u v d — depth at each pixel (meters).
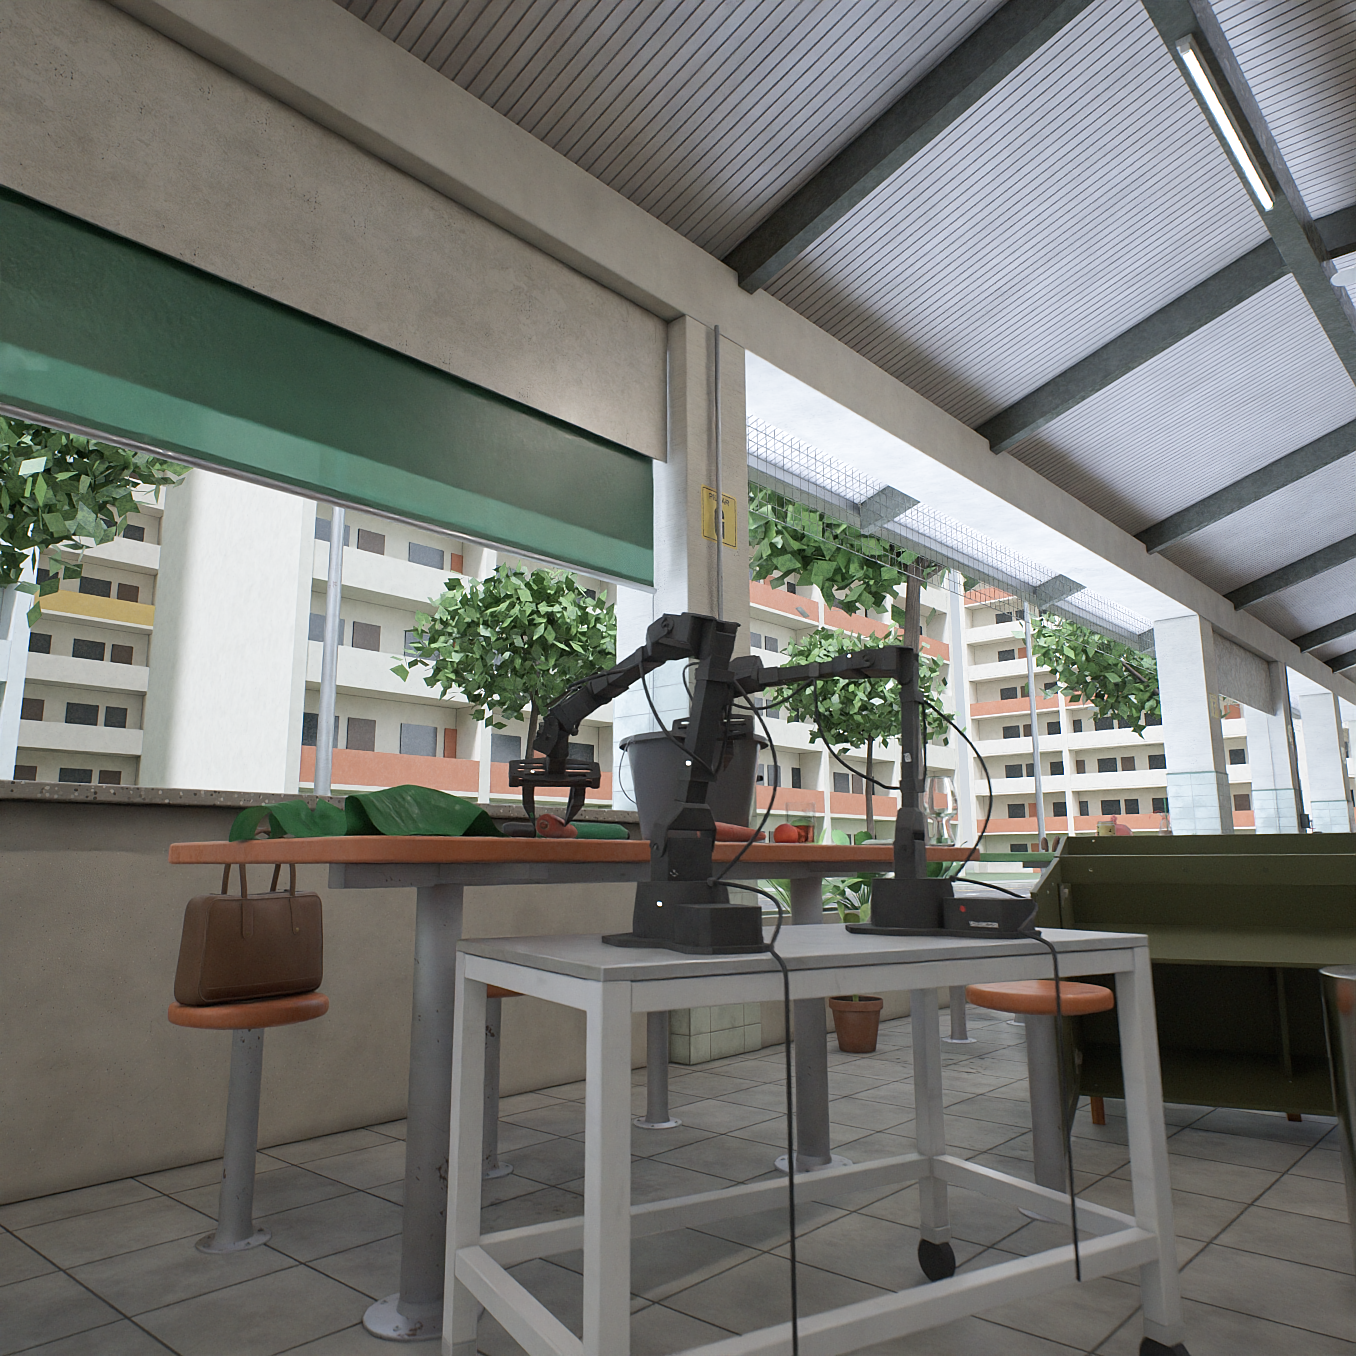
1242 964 2.673
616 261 3.956
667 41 3.641
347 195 3.192
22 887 2.303
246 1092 2.014
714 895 1.357
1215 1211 2.134
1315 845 2.972
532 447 3.680
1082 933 1.548
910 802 1.614
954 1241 1.966
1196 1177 2.364
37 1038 2.288
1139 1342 1.554
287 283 2.998
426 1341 1.564
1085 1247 1.373
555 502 3.730
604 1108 1.049
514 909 3.311
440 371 3.423
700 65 3.752
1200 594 9.554
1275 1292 1.734
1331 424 7.603
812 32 3.741
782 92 3.936
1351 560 10.501
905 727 1.637
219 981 1.963
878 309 5.217
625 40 3.597
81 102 2.627
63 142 2.582
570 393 3.815
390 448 3.228
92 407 2.581
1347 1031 1.681
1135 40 4.120
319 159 3.133
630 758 2.345
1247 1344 1.548
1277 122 4.619
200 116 2.863
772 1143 2.656
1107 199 4.890
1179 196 4.992
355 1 3.267
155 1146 2.438
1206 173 4.896
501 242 3.652
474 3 3.360
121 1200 2.234
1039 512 6.855
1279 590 10.210
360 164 3.244
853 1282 1.776
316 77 3.047
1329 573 10.703
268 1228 2.054
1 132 2.478
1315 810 13.744
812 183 4.337
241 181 2.931
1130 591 8.618
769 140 4.124
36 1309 1.688
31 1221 2.107
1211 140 4.707
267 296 2.949
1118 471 7.465
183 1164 2.479
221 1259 1.895
